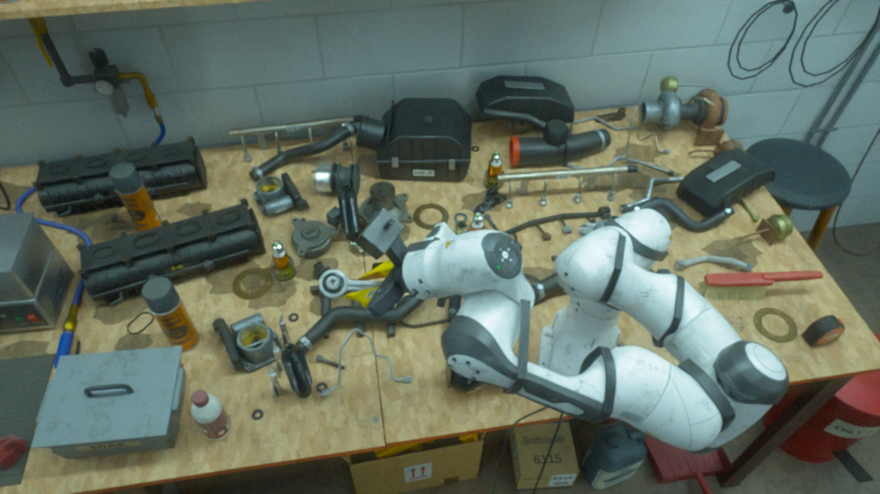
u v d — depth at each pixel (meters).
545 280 1.489
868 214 2.774
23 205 1.719
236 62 1.717
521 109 1.809
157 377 1.259
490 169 1.727
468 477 2.041
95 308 1.494
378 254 0.947
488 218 1.681
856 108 2.249
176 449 1.267
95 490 1.215
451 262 0.874
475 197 1.751
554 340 1.358
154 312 1.296
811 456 2.072
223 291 1.529
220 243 1.517
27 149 1.820
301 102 1.849
